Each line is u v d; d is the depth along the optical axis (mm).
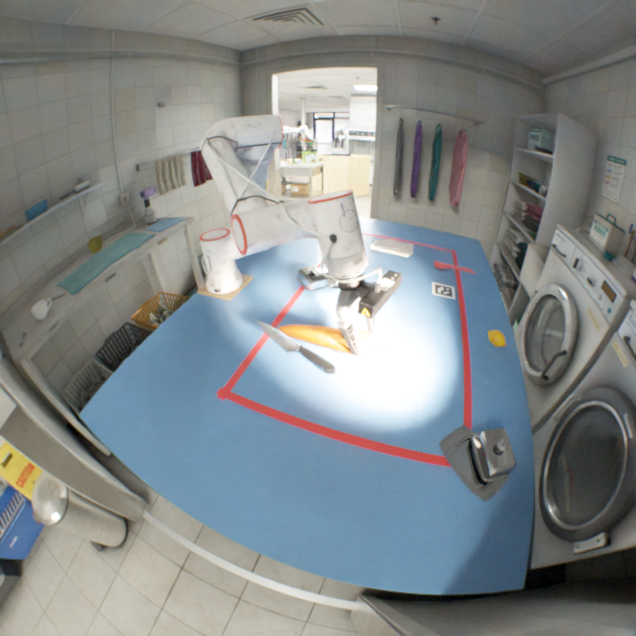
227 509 410
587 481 523
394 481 466
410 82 1774
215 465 485
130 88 1013
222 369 700
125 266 1153
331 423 582
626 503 184
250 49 1818
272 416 593
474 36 1006
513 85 1367
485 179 2143
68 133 758
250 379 677
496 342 742
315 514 416
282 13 1042
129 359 707
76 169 952
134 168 1431
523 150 1507
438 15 854
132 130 1250
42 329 667
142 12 513
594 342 557
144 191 1374
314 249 1287
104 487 664
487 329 829
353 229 426
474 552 311
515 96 1440
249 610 578
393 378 682
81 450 842
